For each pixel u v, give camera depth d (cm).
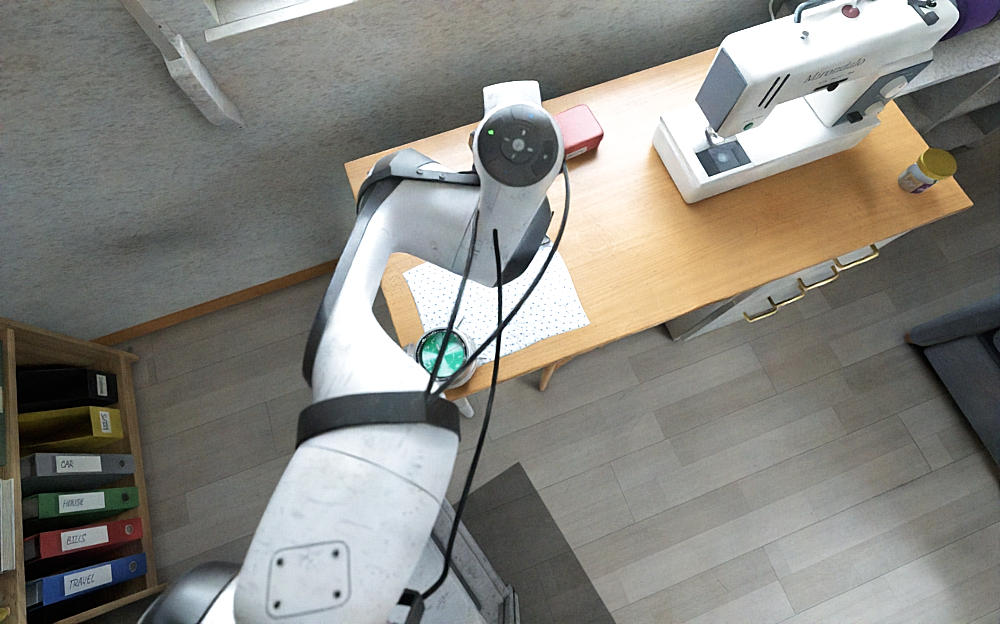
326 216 143.5
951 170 90.9
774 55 71.9
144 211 115.4
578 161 101.1
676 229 95.8
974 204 180.3
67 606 132.8
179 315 164.2
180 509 148.4
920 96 149.8
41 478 116.2
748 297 115.6
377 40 95.9
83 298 137.7
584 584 141.1
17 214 103.1
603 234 95.6
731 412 156.5
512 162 39.6
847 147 98.8
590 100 106.1
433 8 93.9
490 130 39.4
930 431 154.2
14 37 73.2
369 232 41.4
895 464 151.1
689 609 138.8
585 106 100.0
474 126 104.1
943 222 178.0
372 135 119.6
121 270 132.4
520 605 139.5
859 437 153.8
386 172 43.1
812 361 161.7
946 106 143.9
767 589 140.3
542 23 106.7
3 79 78.0
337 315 36.4
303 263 163.2
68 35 75.6
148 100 90.2
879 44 73.4
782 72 71.4
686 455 152.4
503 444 153.9
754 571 141.8
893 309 167.4
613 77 132.4
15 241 109.7
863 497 148.1
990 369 135.6
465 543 131.3
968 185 182.9
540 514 147.2
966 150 187.9
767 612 138.5
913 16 74.2
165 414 157.7
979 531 144.8
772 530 145.3
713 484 149.6
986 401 139.8
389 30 94.8
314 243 154.5
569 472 151.0
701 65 109.0
